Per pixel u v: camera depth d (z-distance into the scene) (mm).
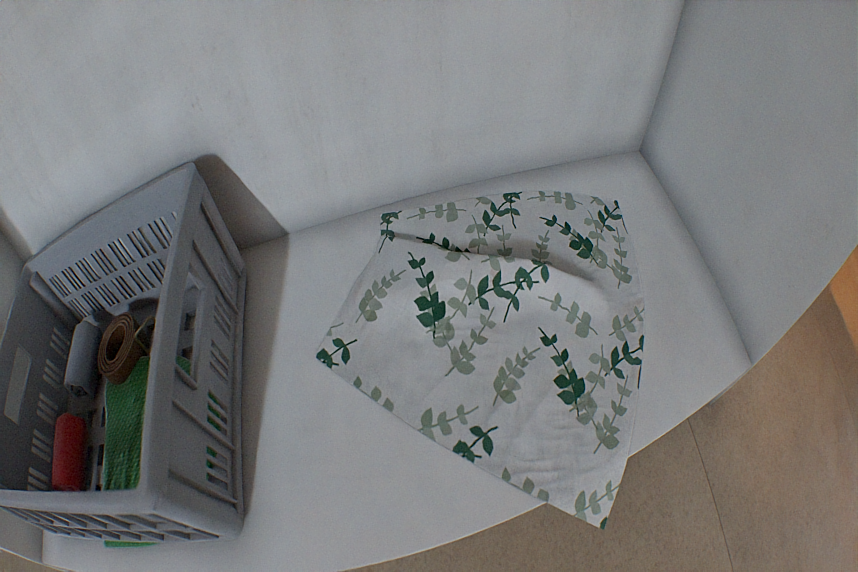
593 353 404
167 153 360
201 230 356
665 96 477
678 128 465
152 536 273
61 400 354
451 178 528
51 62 212
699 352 392
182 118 341
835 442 375
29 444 265
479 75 422
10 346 257
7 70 175
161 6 251
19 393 295
